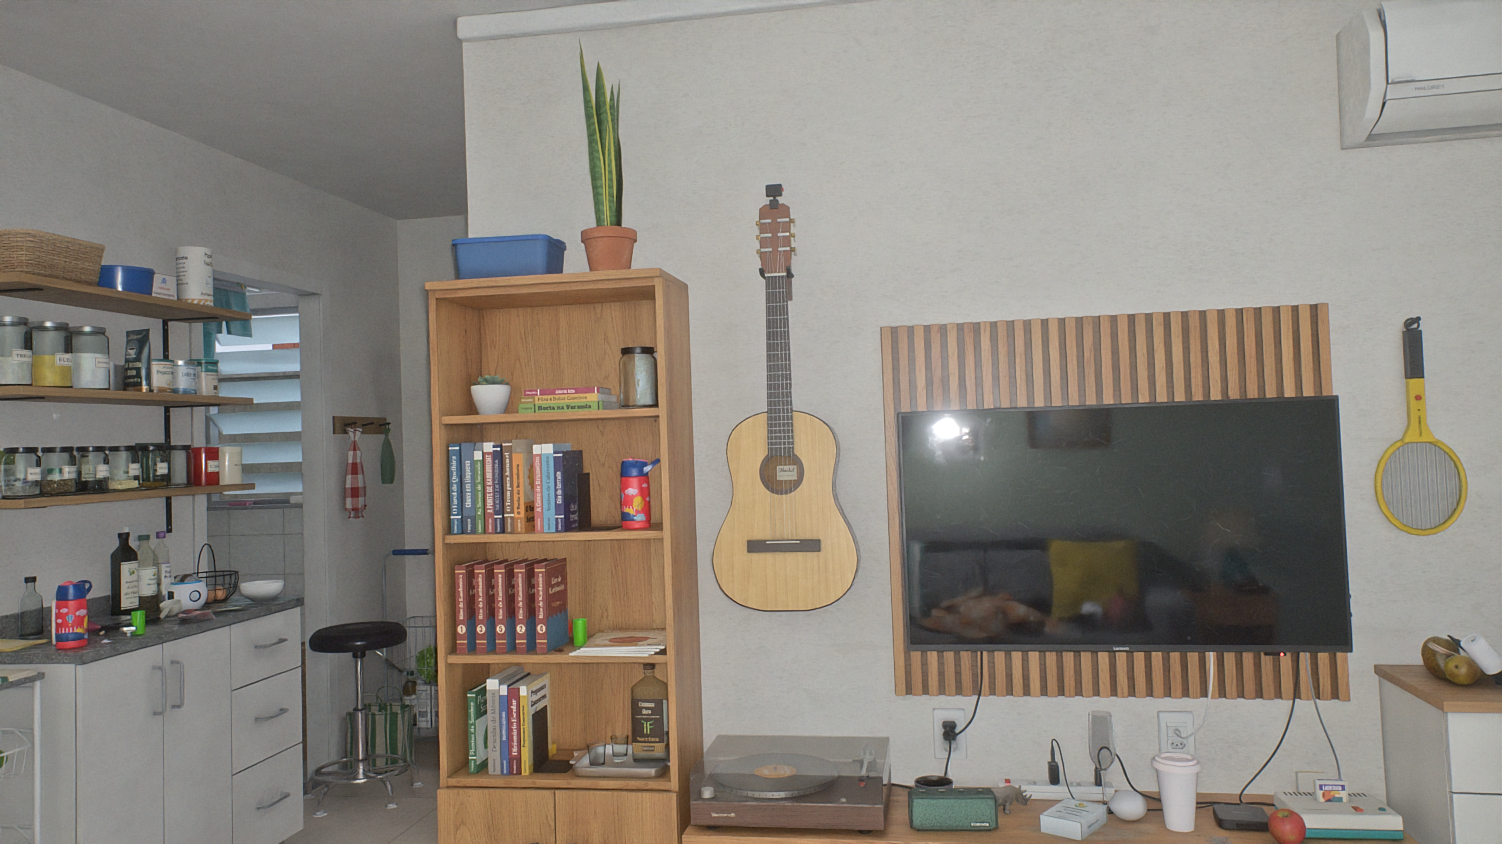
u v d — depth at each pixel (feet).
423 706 16.686
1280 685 8.489
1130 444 8.218
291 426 18.664
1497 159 8.380
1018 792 8.264
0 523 10.369
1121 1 8.878
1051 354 8.819
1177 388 8.647
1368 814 7.541
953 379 8.947
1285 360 8.517
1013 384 8.909
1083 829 7.678
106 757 9.732
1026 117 8.983
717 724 9.300
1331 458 7.978
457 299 8.990
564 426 9.549
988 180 9.023
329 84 11.403
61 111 11.291
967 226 9.043
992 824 7.855
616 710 9.405
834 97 9.261
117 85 11.271
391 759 15.637
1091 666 8.751
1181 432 8.158
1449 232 8.423
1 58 10.463
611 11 9.465
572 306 9.564
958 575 8.411
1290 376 8.508
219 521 18.466
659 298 8.539
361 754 14.700
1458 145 8.428
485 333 9.697
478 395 9.023
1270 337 8.540
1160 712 8.656
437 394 8.838
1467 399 8.372
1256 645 8.036
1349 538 8.487
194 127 12.743
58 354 10.311
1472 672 7.618
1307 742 8.504
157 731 10.348
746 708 9.261
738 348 9.350
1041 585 8.303
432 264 17.953
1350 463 8.499
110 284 11.086
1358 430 8.495
